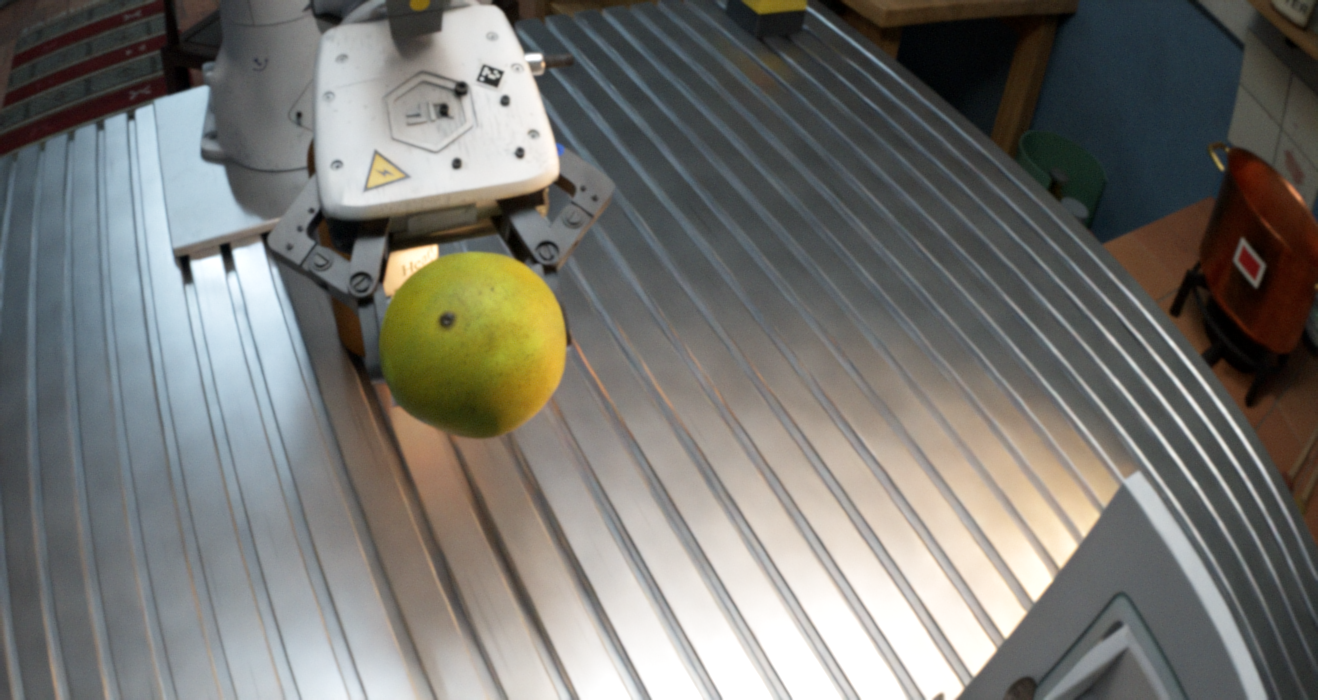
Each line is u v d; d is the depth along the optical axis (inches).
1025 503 24.79
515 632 21.88
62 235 31.15
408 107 15.75
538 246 16.01
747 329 28.96
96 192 32.91
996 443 26.25
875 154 36.03
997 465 25.69
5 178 33.77
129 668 20.38
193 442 25.15
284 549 23.05
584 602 23.03
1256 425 43.97
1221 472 25.60
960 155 36.60
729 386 27.36
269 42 29.90
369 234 15.61
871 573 23.23
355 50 15.99
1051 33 70.06
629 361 28.52
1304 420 44.42
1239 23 49.06
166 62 84.48
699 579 23.03
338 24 17.08
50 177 33.66
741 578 23.08
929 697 20.84
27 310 28.50
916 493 24.97
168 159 33.55
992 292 31.30
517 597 23.05
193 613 21.60
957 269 31.51
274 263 30.94
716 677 21.25
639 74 39.12
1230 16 49.82
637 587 22.83
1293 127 47.08
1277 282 39.52
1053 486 25.21
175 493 24.35
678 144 35.59
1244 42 49.55
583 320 28.92
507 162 15.65
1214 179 60.04
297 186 32.38
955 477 25.37
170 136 34.64
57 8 128.53
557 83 38.32
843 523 24.26
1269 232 38.65
